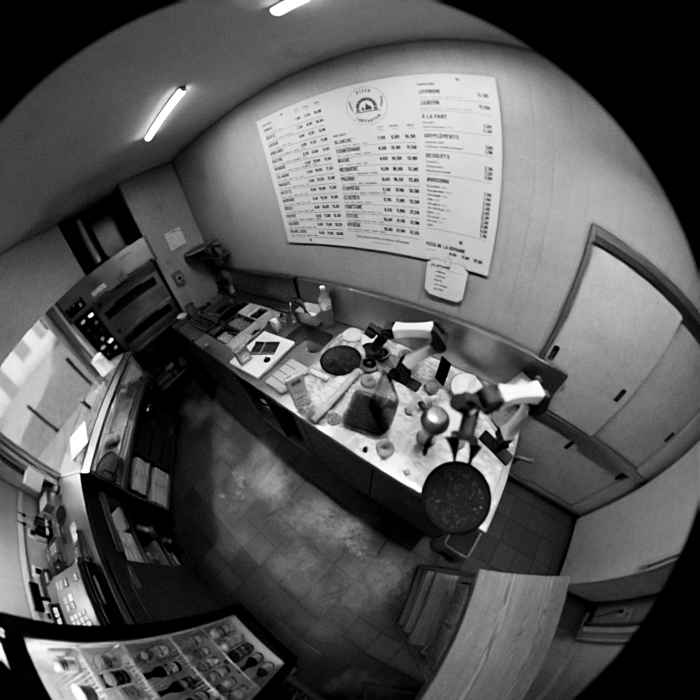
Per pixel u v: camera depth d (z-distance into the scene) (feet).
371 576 4.301
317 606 4.043
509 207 1.671
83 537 2.412
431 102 1.165
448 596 2.619
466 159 1.566
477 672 0.864
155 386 7.170
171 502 6.284
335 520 5.370
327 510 5.570
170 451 6.960
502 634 1.097
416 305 3.837
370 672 2.658
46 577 1.443
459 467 2.872
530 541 3.521
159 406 7.110
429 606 2.606
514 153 1.088
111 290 5.616
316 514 5.554
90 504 3.084
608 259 0.935
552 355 2.411
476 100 0.805
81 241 4.630
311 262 4.861
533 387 1.766
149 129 1.876
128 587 2.251
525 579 1.436
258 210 4.561
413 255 3.191
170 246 6.245
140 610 2.005
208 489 6.510
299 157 2.916
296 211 3.960
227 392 8.984
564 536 3.090
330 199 3.325
